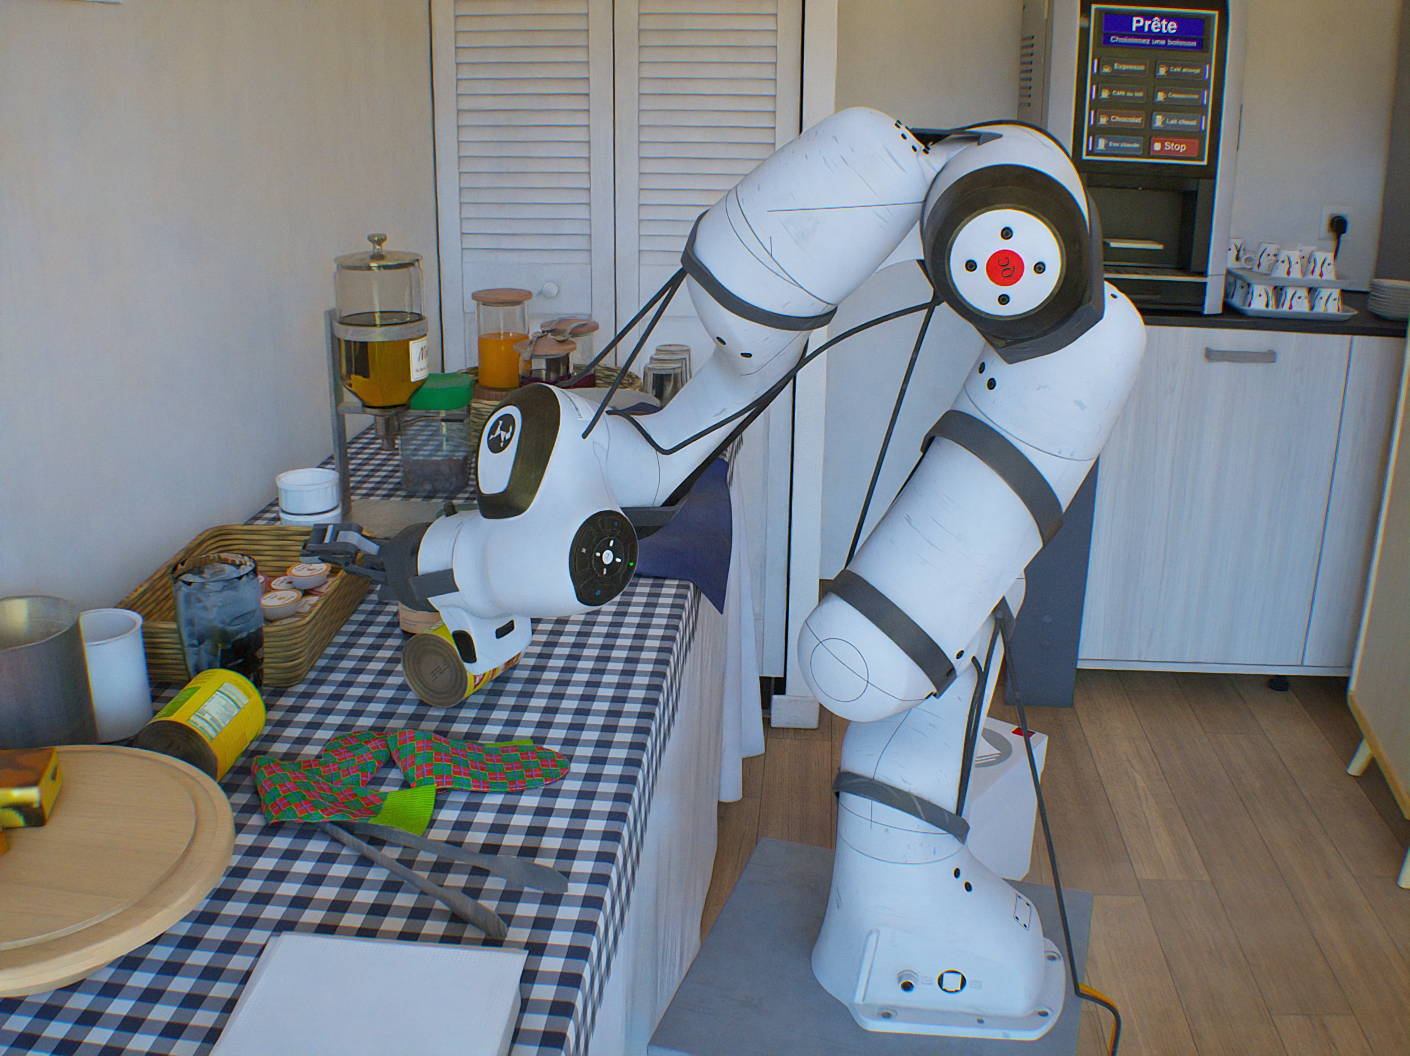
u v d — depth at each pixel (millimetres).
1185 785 2564
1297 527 2746
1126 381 891
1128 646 2867
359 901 939
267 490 1840
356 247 2157
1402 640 2286
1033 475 908
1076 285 808
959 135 906
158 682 1278
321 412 2036
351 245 2133
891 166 849
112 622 1195
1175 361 2665
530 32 2472
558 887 949
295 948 831
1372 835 2365
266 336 1813
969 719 1030
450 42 2483
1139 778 2594
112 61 1356
